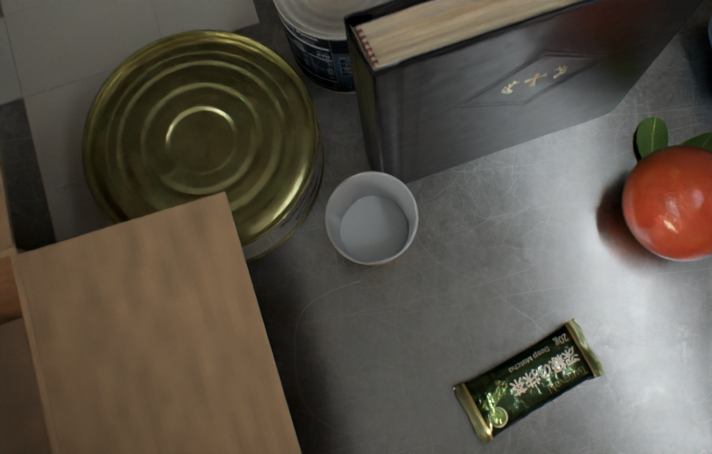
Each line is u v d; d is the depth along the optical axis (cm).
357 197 62.7
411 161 58.2
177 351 44.9
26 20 67.6
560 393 58.9
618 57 51.1
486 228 63.4
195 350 45.0
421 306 61.7
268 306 61.7
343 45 56.6
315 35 55.5
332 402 59.8
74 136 65.0
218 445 43.7
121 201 57.5
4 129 65.3
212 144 58.9
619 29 45.8
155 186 57.9
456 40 40.6
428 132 52.5
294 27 56.0
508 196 64.0
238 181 58.2
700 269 62.6
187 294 45.9
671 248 57.2
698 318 61.6
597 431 59.4
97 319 45.0
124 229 46.6
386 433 59.3
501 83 48.0
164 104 59.6
